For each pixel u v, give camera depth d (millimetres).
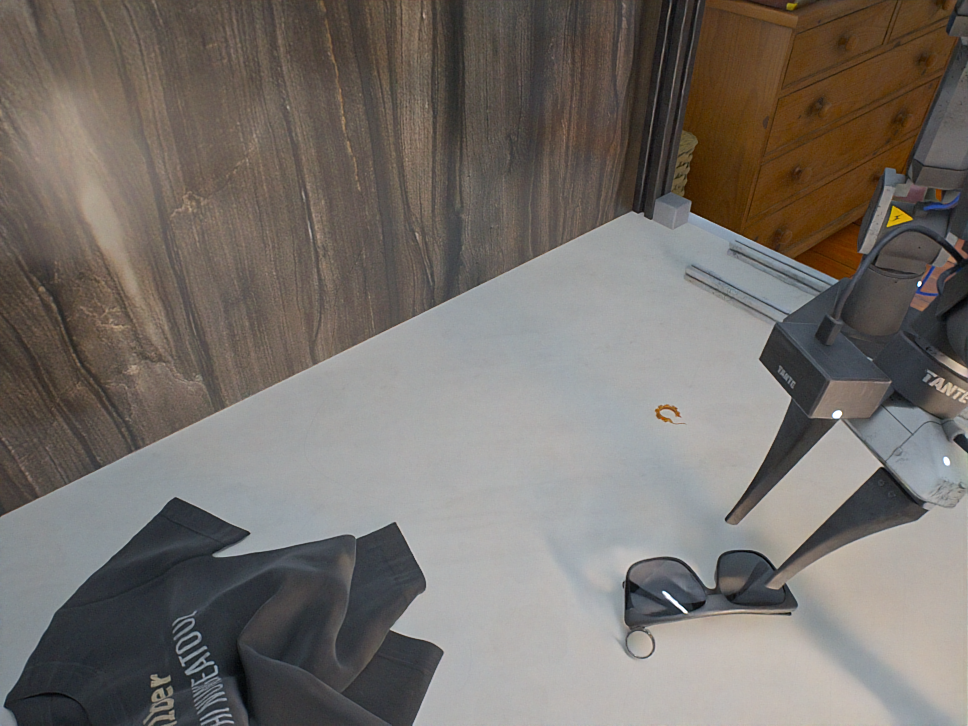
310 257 799
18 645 619
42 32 547
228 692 559
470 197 911
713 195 2177
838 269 2574
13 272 615
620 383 854
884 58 2190
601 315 952
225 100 656
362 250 841
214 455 774
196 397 795
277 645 590
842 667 599
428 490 736
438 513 715
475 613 635
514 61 849
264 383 846
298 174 739
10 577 667
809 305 921
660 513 714
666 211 1102
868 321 860
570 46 894
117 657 604
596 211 1096
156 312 715
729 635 619
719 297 977
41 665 599
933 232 480
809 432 578
